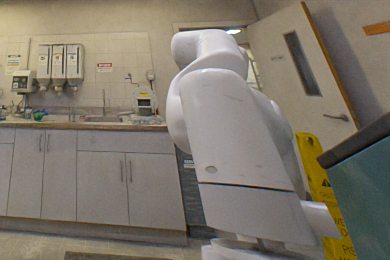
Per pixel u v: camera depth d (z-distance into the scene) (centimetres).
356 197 26.6
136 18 311.9
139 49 293.1
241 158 17.4
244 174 16.7
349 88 180.9
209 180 18.1
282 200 15.5
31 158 207.5
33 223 192.4
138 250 168.2
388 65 154.4
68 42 311.5
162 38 295.3
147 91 235.2
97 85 282.5
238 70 37.1
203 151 19.4
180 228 173.2
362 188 25.8
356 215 26.7
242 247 16.2
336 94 171.0
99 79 285.2
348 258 127.3
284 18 218.8
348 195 27.5
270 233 14.4
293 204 15.5
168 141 197.2
